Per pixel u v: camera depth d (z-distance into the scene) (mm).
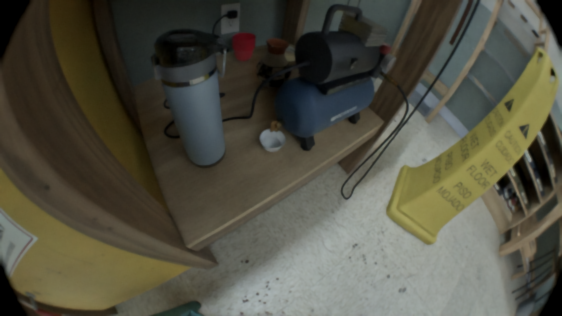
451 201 522
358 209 720
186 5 414
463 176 449
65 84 68
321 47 260
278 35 733
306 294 526
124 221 118
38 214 50
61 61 94
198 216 318
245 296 498
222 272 530
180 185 343
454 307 471
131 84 446
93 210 83
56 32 61
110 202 108
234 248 580
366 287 551
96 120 212
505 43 457
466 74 796
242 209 340
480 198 866
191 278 498
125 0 266
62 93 64
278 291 522
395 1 906
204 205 331
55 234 72
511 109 247
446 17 237
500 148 309
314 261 592
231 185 362
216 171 373
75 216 71
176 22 440
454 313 450
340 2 735
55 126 54
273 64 467
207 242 338
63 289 99
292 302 506
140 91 473
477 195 433
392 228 690
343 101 367
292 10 594
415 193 643
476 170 404
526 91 168
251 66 598
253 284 524
